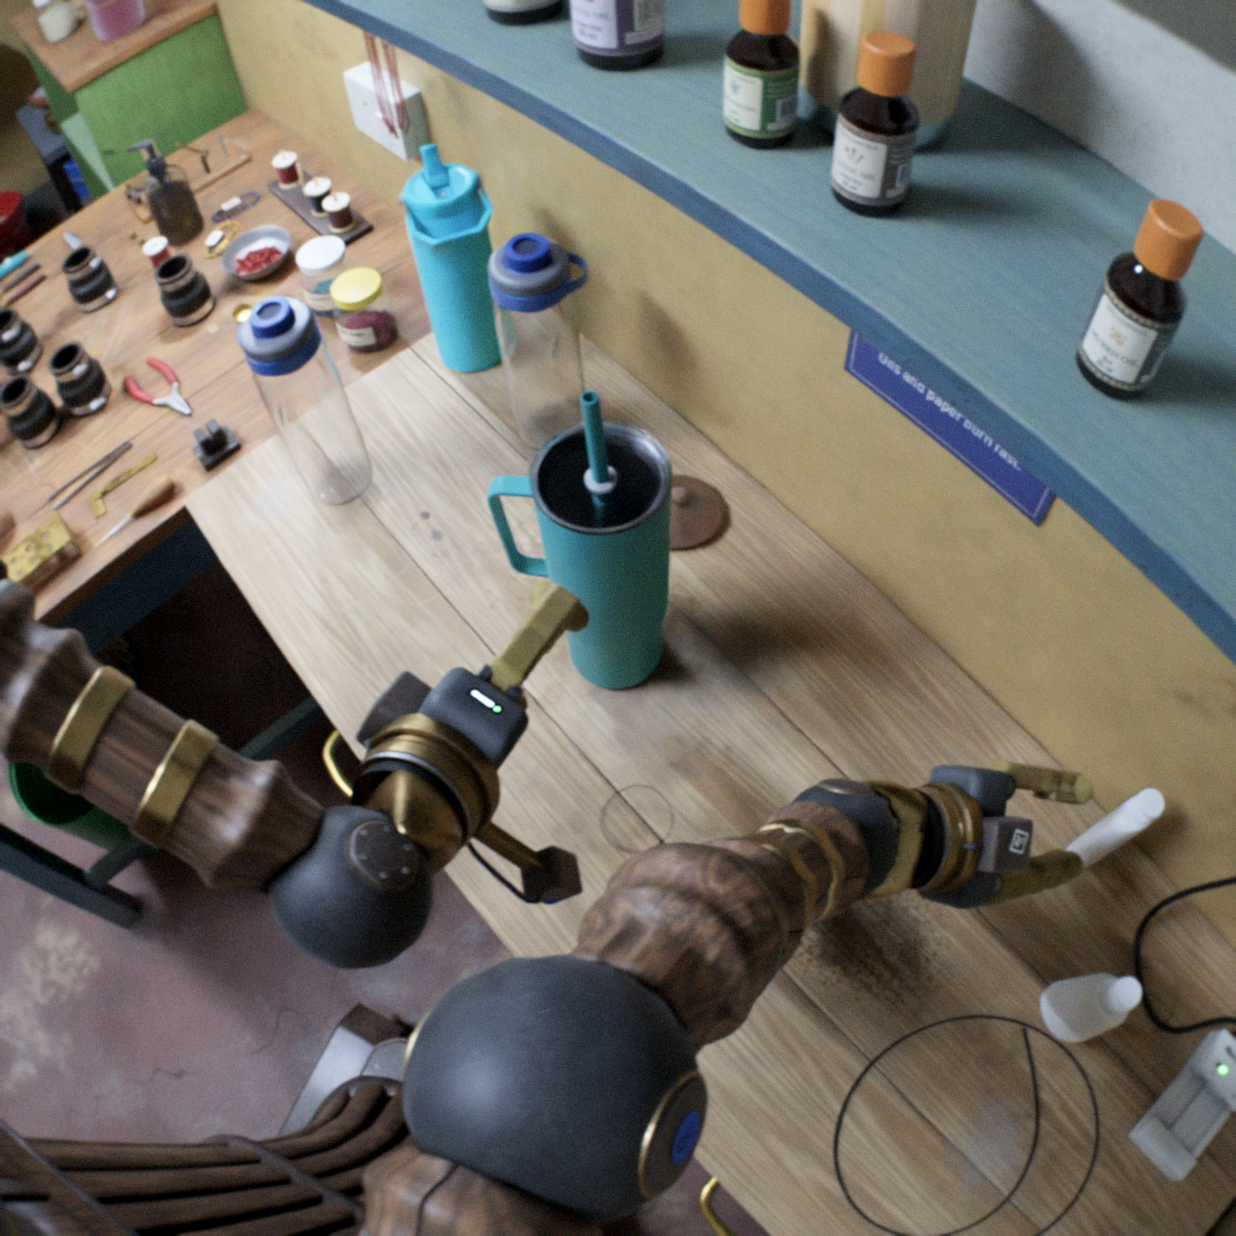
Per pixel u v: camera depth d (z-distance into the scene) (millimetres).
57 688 343
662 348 925
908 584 830
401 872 385
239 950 1560
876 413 720
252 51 1286
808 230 375
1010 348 341
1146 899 719
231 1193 641
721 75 439
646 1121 246
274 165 1242
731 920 333
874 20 340
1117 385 320
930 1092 663
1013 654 757
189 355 1137
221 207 1291
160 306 1191
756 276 730
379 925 376
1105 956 700
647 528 628
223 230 1261
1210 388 331
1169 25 319
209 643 1853
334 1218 732
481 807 461
